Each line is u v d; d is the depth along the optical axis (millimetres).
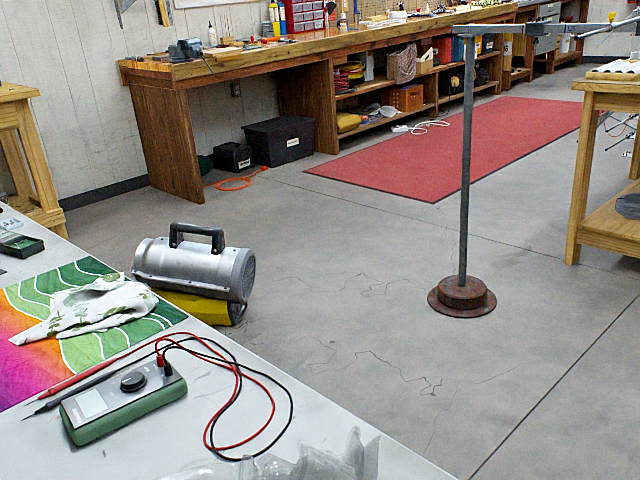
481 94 6429
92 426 761
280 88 4900
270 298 2667
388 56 4972
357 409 1945
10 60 3506
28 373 922
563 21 7330
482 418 1864
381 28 4679
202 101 4502
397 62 4945
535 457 1706
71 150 3888
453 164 4241
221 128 4690
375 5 5562
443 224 3283
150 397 803
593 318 2328
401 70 4998
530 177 3875
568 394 1938
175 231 2394
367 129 5412
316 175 4271
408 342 2270
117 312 1044
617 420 1818
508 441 1769
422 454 1746
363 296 2619
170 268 2378
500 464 1691
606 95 2385
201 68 3606
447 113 5674
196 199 3892
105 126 4009
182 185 3963
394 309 2498
